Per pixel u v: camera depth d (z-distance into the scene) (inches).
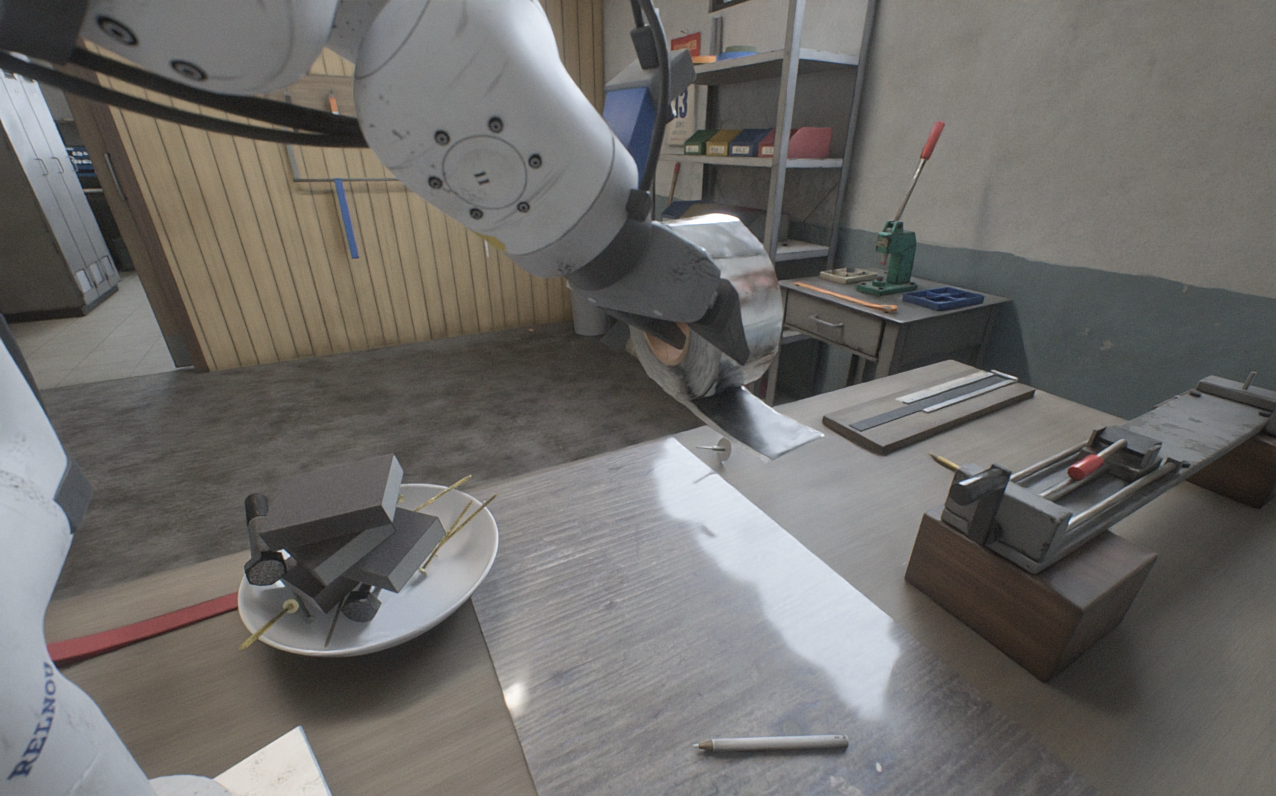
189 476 82.41
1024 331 62.43
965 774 15.53
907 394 38.19
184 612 20.39
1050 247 58.39
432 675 18.24
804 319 65.69
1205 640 19.99
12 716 7.23
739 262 14.82
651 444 32.37
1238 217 45.82
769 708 17.27
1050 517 17.11
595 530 25.10
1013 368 64.35
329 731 16.47
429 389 112.50
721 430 16.01
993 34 58.92
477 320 144.42
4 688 7.16
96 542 68.74
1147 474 21.96
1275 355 45.61
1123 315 54.08
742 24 91.02
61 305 151.36
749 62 72.52
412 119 7.21
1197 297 49.07
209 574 22.32
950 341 60.43
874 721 16.93
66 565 64.99
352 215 121.03
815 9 77.94
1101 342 56.15
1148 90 49.06
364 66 7.28
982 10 59.36
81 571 64.12
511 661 18.70
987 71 60.18
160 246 106.90
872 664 18.79
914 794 15.03
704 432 33.95
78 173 194.38
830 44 76.98
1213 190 46.78
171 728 16.48
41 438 9.94
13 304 146.62
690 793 14.97
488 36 6.99
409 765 15.60
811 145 74.97
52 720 7.78
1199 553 24.33
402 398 108.39
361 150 117.14
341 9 8.59
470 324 143.91
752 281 14.87
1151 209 50.57
